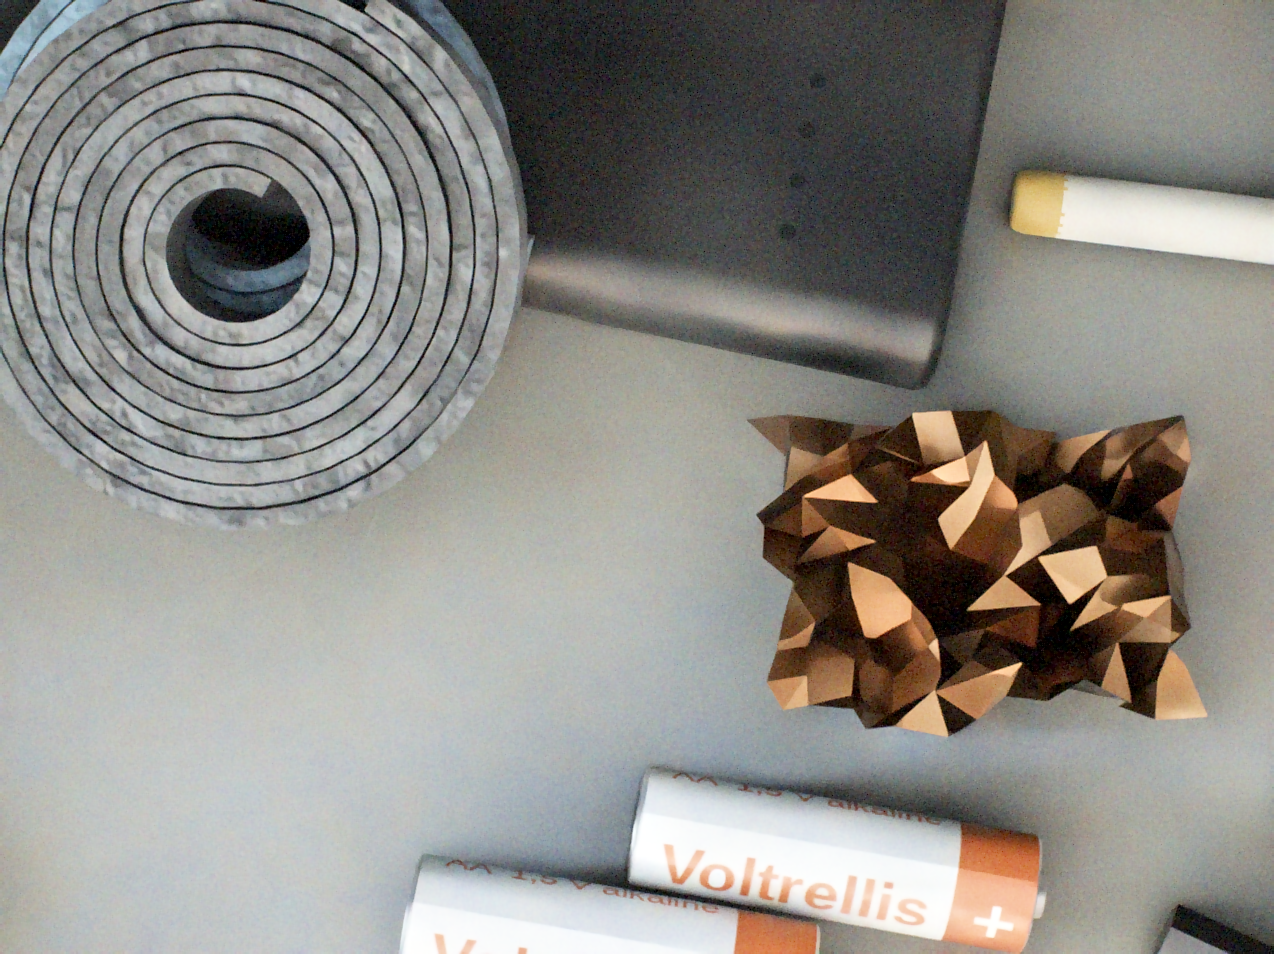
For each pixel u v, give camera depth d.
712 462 0.446
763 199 0.441
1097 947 0.430
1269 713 0.441
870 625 0.431
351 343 0.412
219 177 0.410
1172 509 0.436
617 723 0.435
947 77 0.447
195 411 0.414
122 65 0.409
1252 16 0.471
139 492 0.415
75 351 0.414
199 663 0.434
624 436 0.447
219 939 0.424
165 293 0.412
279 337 0.414
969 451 0.434
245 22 0.424
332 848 0.428
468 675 0.436
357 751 0.432
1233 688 0.442
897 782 0.435
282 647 0.435
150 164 0.410
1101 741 0.438
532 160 0.440
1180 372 0.454
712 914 0.416
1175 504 0.435
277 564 0.439
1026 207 0.452
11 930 0.422
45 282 0.413
